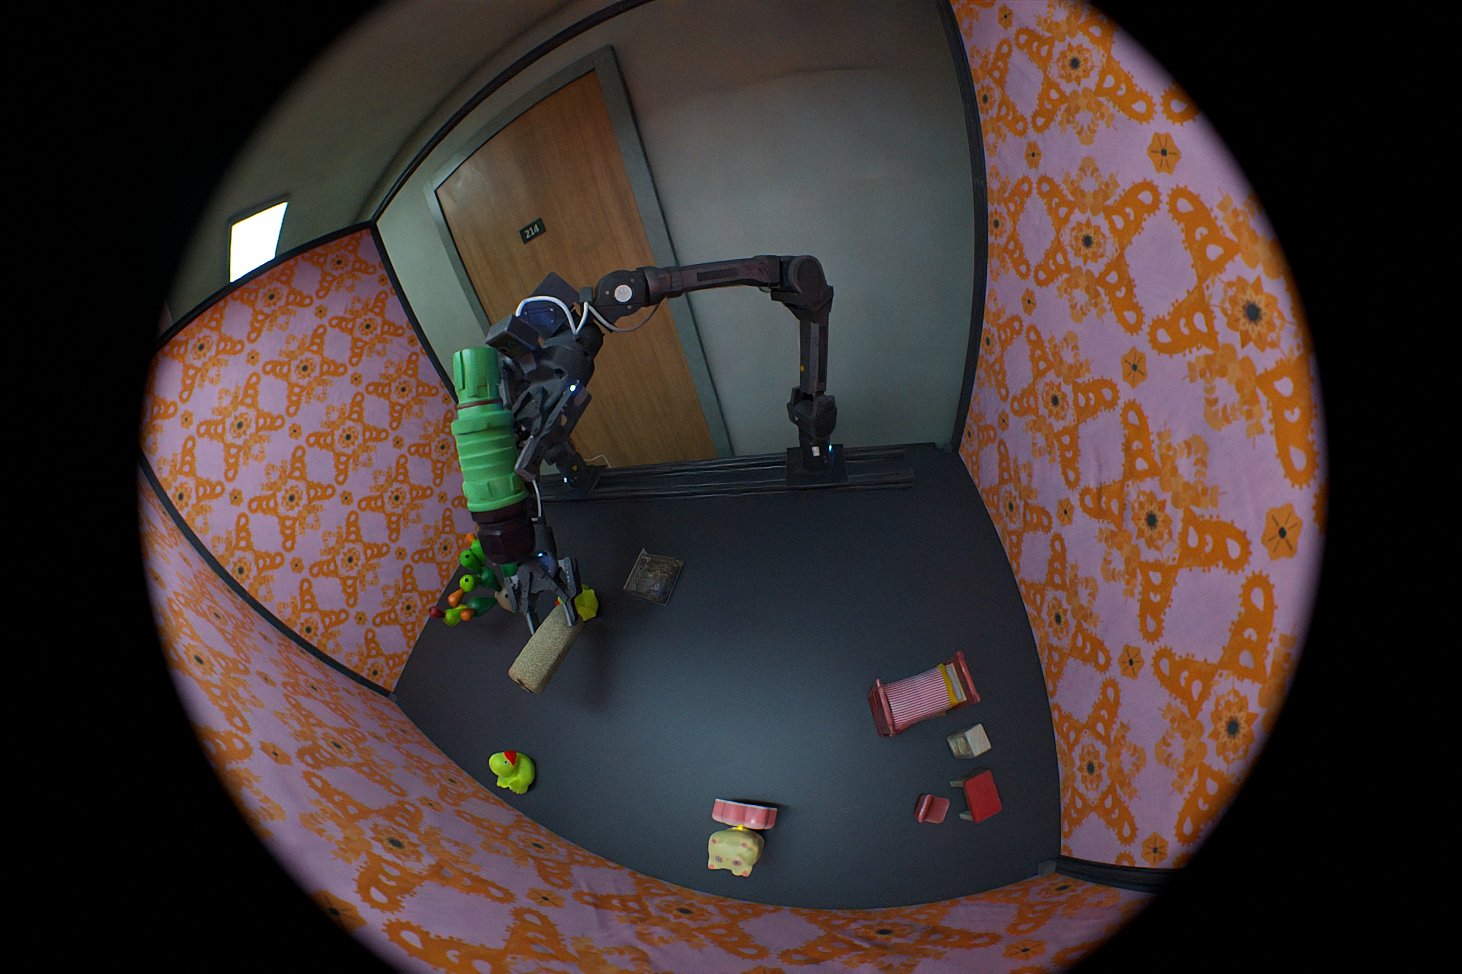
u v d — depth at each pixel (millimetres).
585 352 347
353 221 641
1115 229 118
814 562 576
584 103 527
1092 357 220
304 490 337
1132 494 180
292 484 304
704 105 560
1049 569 333
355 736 178
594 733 407
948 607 440
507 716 433
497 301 1057
